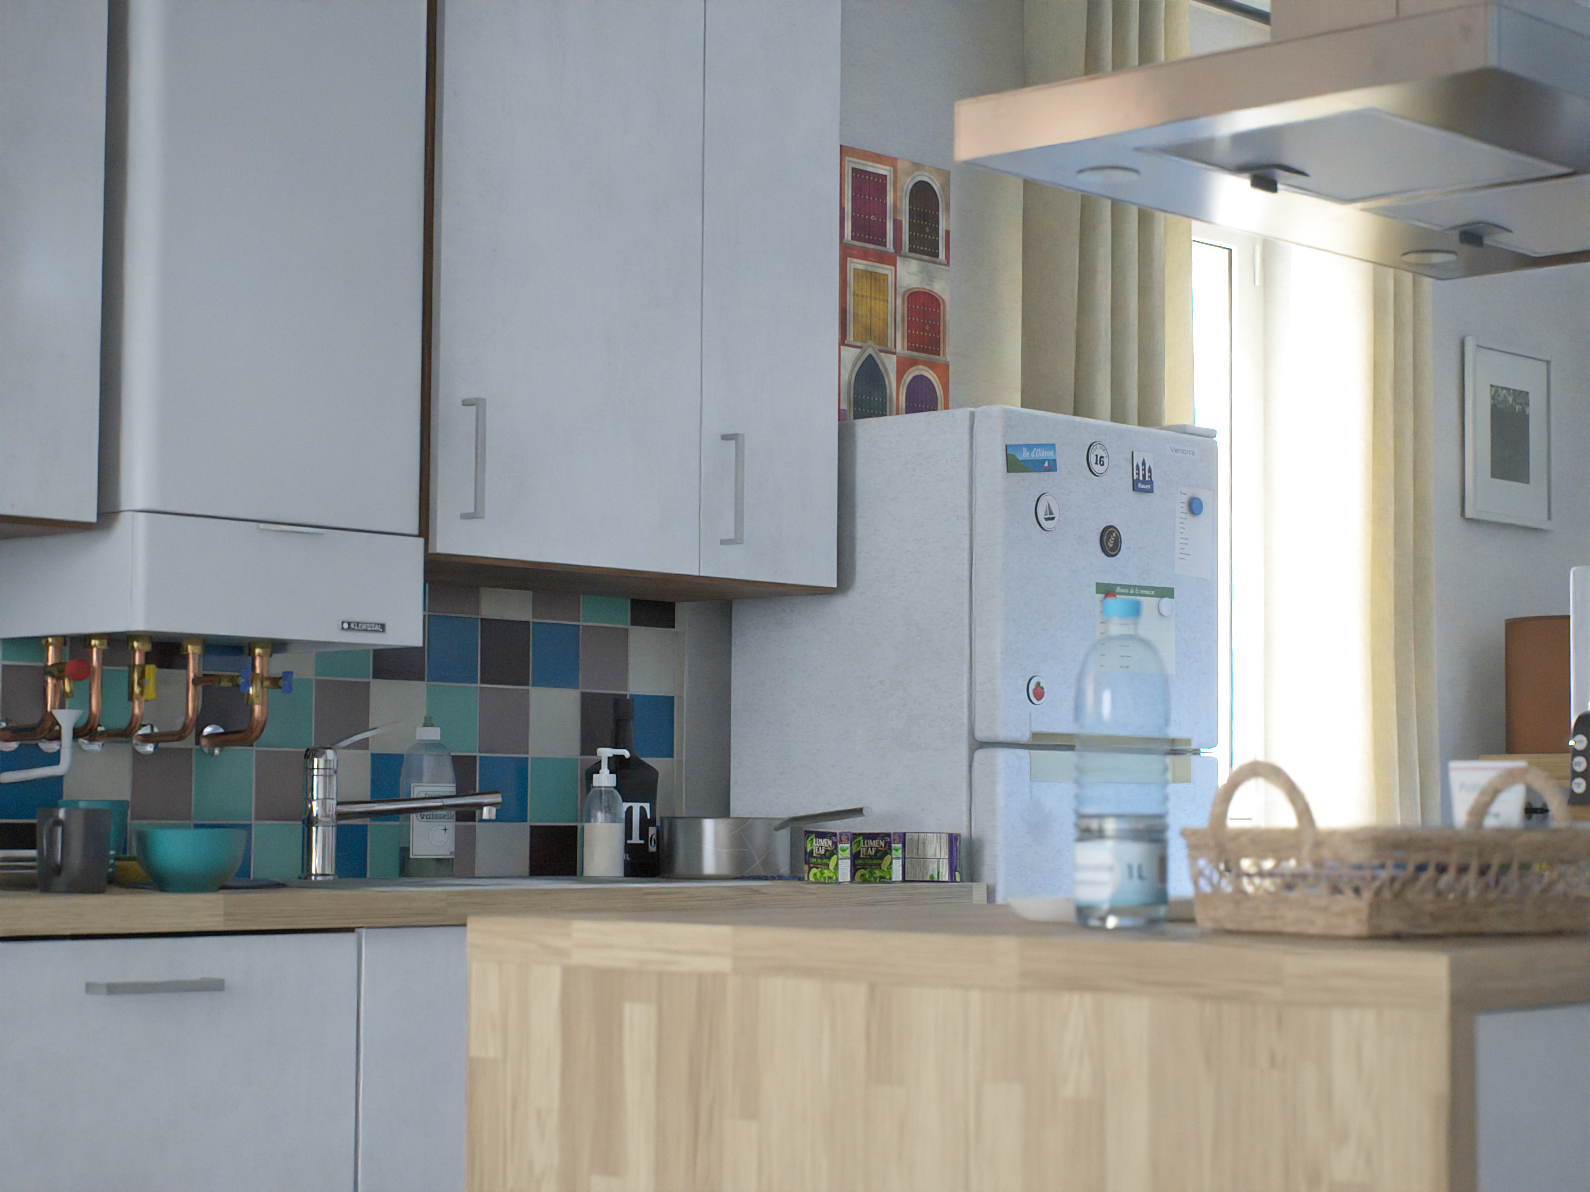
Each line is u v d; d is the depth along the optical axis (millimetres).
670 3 4513
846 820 4766
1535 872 2528
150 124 3818
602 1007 2728
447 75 4197
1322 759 5983
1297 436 6068
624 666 4873
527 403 4280
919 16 5460
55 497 3722
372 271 4051
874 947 2518
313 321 3978
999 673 4581
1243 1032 2273
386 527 4052
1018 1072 2412
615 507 4394
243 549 3884
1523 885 2526
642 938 2699
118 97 3854
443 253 4180
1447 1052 2159
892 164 5362
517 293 4275
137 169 3820
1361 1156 2200
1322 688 5995
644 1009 2693
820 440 4711
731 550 4562
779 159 4669
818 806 4807
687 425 4505
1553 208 3308
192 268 3844
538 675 4741
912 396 5378
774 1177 2579
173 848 3612
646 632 4911
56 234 3737
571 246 4352
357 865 4472
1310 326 6073
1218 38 6118
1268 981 2261
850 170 5283
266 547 3910
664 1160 2667
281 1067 3623
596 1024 2732
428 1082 3783
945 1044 2463
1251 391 6316
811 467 4694
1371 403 6005
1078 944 2379
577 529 4339
